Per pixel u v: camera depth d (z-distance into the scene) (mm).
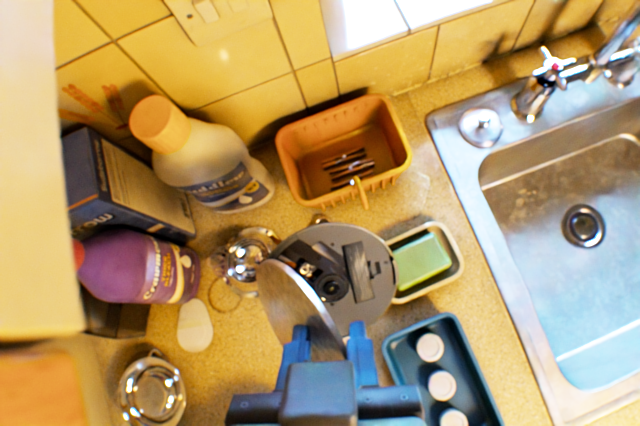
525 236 719
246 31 401
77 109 413
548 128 589
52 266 68
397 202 591
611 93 591
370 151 612
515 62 626
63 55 340
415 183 595
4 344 59
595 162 737
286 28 417
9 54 72
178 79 432
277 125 602
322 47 467
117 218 441
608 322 663
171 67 411
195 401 552
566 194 729
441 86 630
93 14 314
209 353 568
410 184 595
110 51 359
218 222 617
